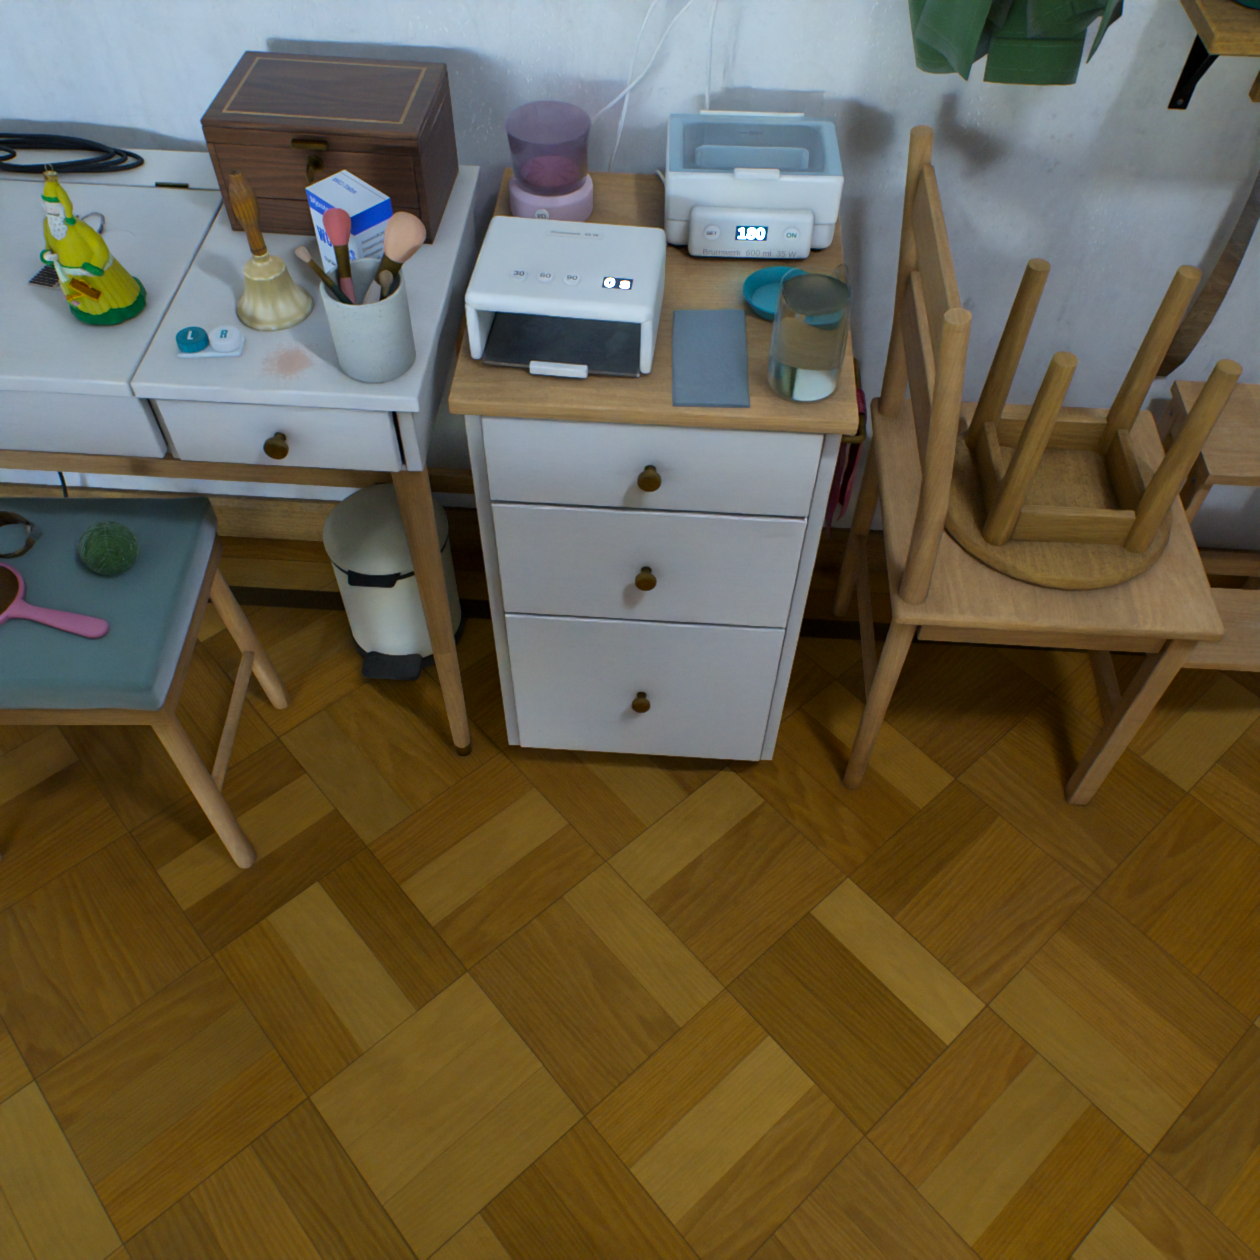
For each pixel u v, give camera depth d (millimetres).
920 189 1284
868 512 1730
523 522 1281
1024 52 1218
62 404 1182
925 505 1239
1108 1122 1430
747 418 1133
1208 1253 1340
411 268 1277
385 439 1193
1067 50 1197
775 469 1193
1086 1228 1354
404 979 1530
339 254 1100
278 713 1796
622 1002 1515
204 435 1205
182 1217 1348
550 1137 1408
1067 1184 1384
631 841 1664
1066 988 1536
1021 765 1756
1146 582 1395
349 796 1704
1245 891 1629
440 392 1320
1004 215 1465
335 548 1670
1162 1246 1344
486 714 1800
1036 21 1172
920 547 1288
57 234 1123
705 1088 1448
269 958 1546
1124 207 1447
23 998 1508
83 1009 1500
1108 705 1591
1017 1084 1457
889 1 1269
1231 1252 1341
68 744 1755
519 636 1452
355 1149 1397
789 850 1659
